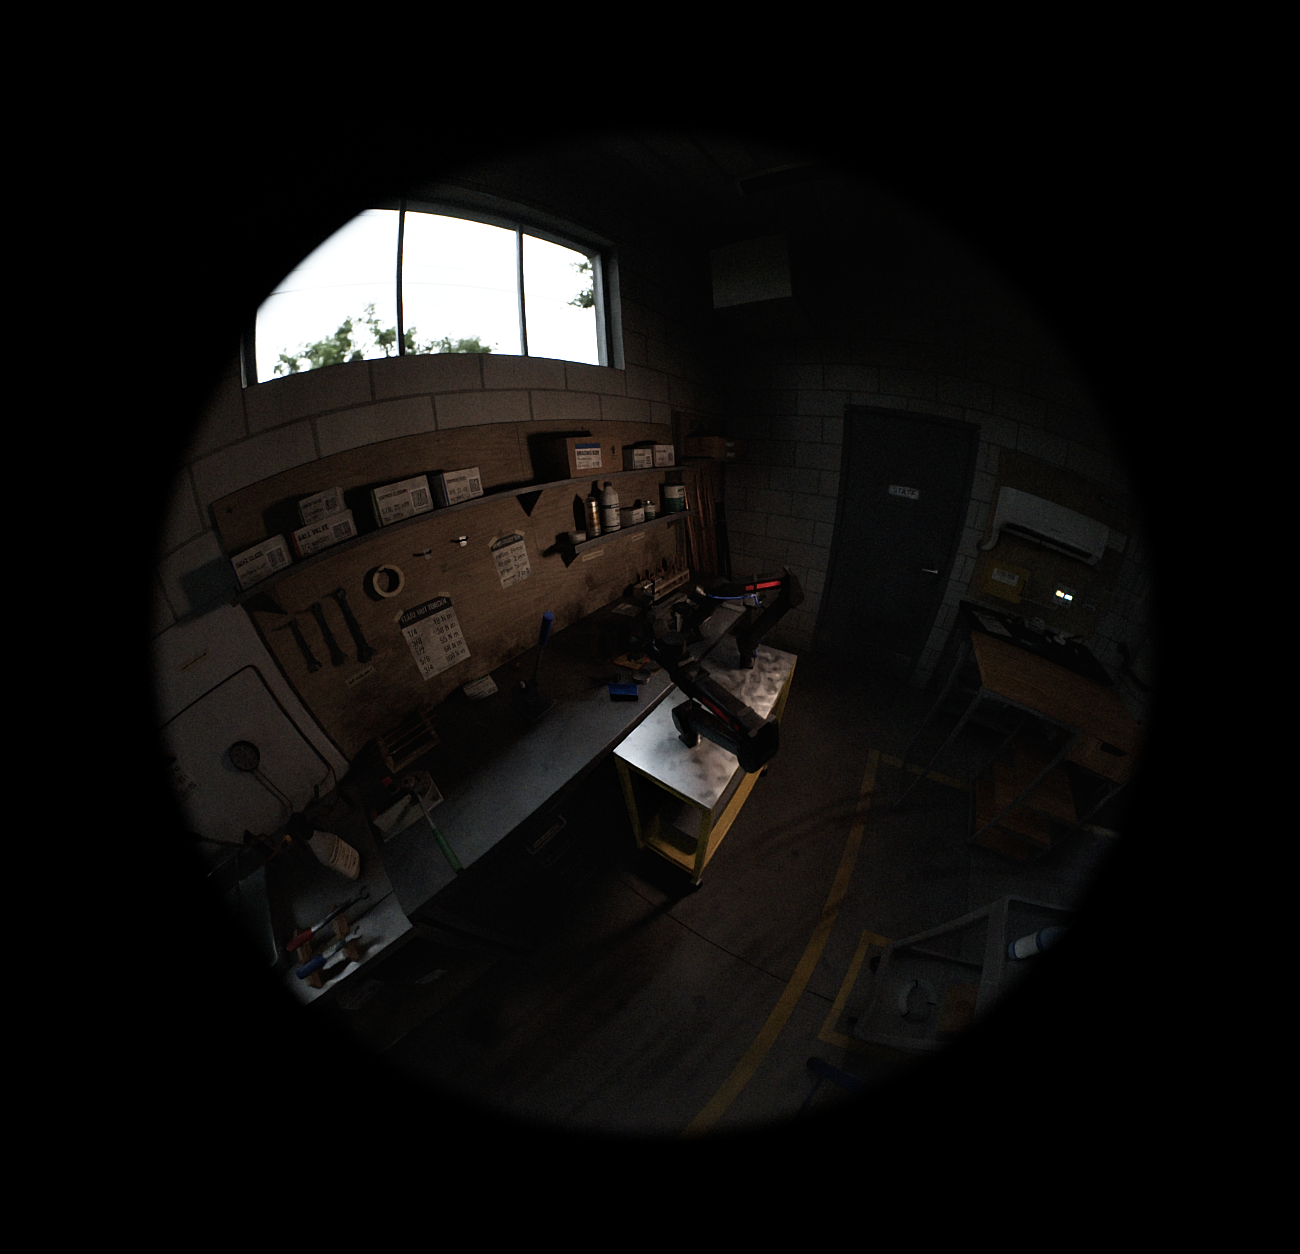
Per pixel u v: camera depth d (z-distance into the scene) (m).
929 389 1.178
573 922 1.036
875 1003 0.480
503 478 1.019
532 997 0.716
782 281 0.888
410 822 0.617
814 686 2.301
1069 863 0.551
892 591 1.995
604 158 0.418
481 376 0.803
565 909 1.087
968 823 1.089
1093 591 0.830
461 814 0.671
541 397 1.022
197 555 0.270
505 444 0.972
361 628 0.752
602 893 1.164
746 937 0.944
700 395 1.833
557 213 0.588
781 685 1.085
